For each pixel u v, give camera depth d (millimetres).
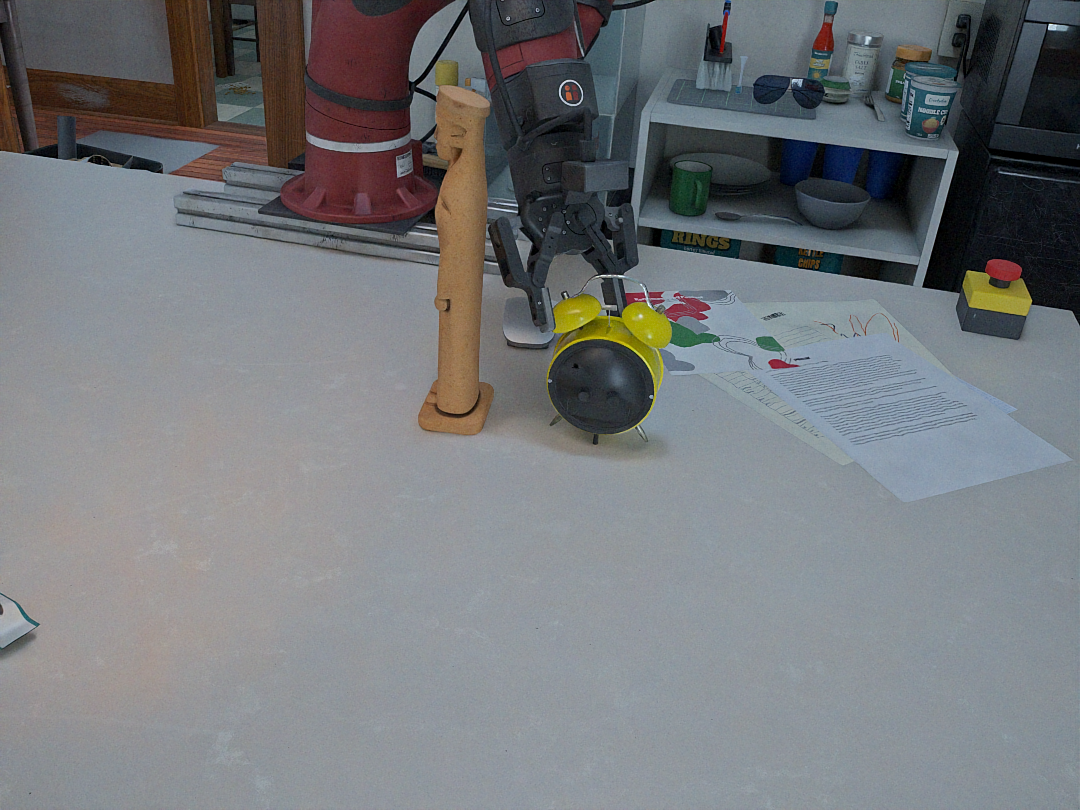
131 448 880
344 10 1144
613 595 753
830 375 1076
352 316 1133
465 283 863
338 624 708
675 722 650
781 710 664
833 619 744
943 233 2171
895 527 849
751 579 779
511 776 605
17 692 635
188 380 988
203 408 945
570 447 926
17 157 1545
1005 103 1811
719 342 1125
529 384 1023
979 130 1942
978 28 2156
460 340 894
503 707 652
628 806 591
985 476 926
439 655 688
